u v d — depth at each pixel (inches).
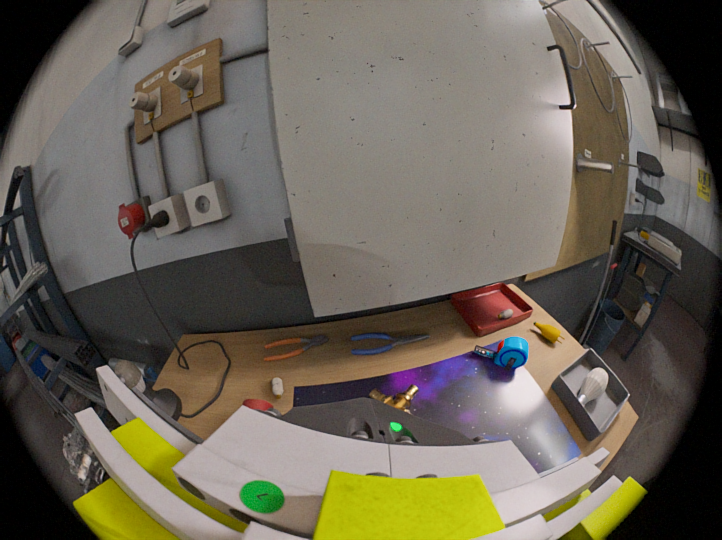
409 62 6.91
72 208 10.78
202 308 20.22
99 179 11.12
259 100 12.43
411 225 10.90
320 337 19.21
